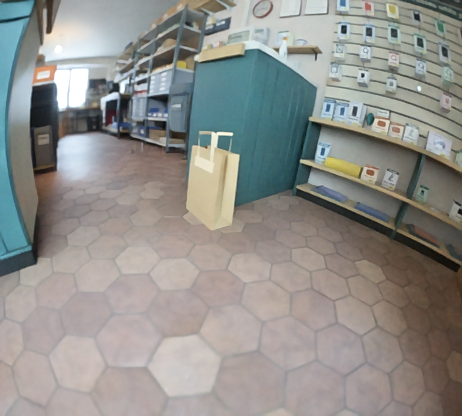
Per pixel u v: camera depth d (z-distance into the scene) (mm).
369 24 817
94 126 4737
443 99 653
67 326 342
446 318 466
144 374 313
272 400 304
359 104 1045
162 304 502
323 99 1346
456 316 458
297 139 1394
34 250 488
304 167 1463
